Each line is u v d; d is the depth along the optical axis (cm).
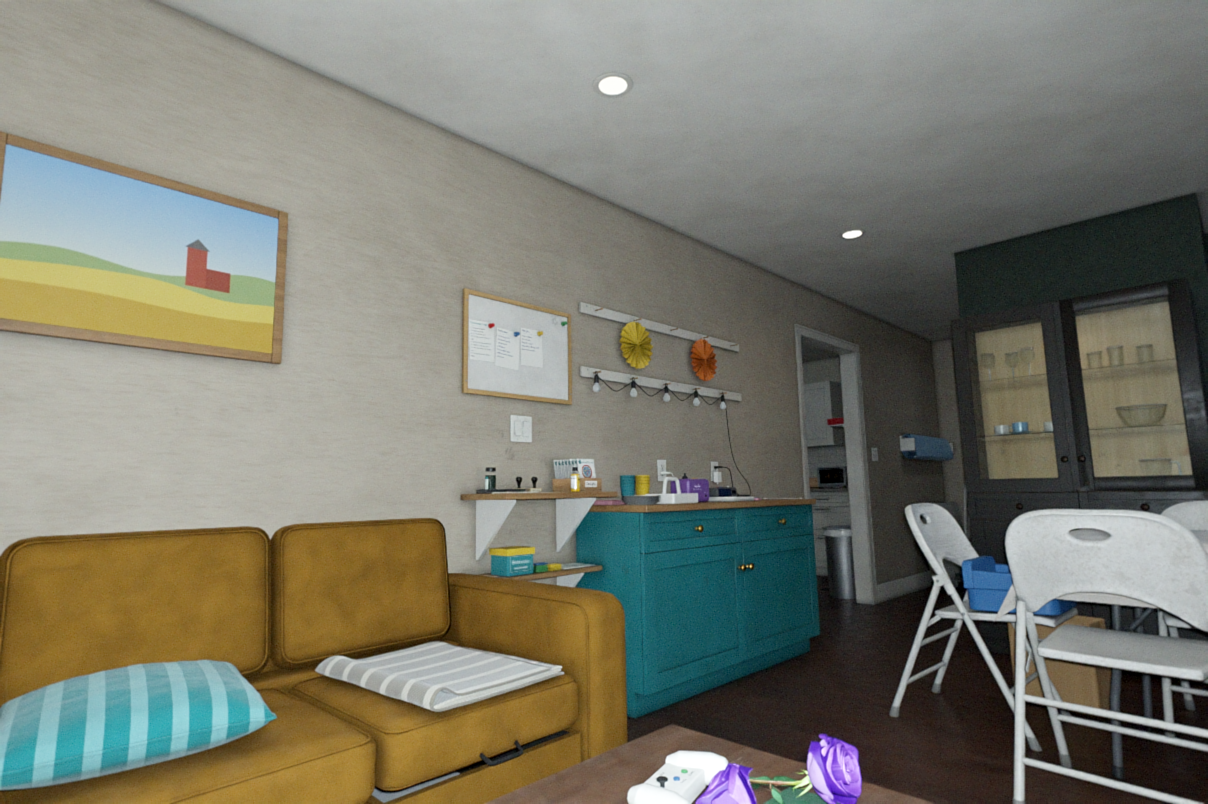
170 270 196.4
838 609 502.7
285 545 187.7
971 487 375.2
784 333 467.2
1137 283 365.1
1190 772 213.9
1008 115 274.1
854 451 542.1
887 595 541.5
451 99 254.8
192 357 199.8
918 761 222.8
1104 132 289.6
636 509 277.0
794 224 380.1
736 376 416.1
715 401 389.7
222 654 168.4
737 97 256.8
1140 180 336.0
